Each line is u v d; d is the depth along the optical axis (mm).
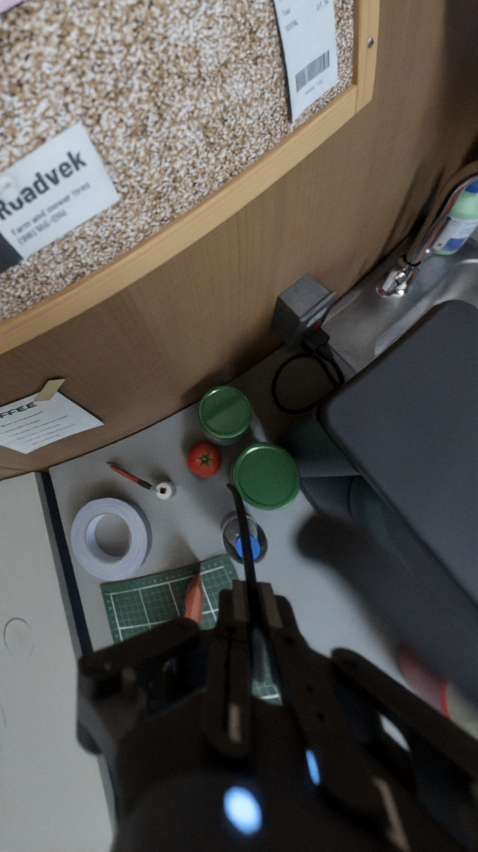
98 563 302
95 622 256
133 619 239
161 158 150
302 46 123
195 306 258
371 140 192
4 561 382
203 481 345
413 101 177
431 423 101
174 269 220
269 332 360
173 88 130
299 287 284
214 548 264
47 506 454
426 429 101
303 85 135
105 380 304
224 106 139
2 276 174
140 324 252
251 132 150
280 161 159
